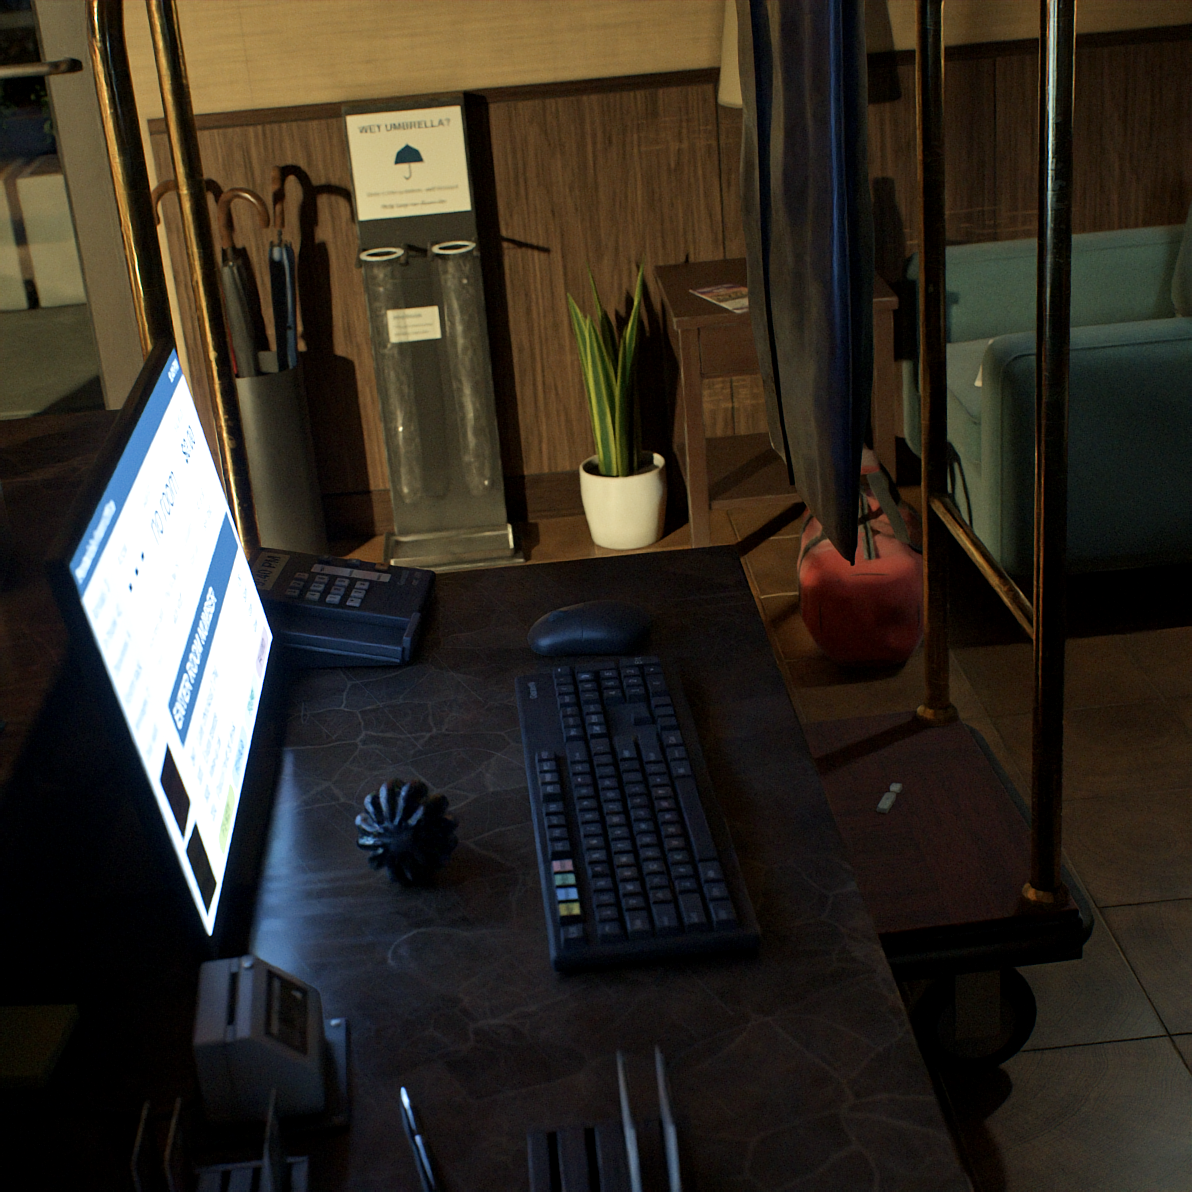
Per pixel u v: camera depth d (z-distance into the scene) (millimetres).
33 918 1412
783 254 2284
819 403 2239
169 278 4330
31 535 1567
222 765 1416
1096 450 3607
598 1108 1163
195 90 4178
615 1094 1174
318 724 1665
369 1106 1182
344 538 4588
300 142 4229
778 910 1344
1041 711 2362
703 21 4194
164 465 1467
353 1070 1216
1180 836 3093
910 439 4360
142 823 1226
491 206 4311
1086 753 3364
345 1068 1210
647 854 1382
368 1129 1162
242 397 4193
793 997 1250
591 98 4235
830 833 1433
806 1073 1178
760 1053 1199
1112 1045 2622
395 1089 1195
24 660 1339
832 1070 1179
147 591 1327
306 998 1217
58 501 1638
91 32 1952
